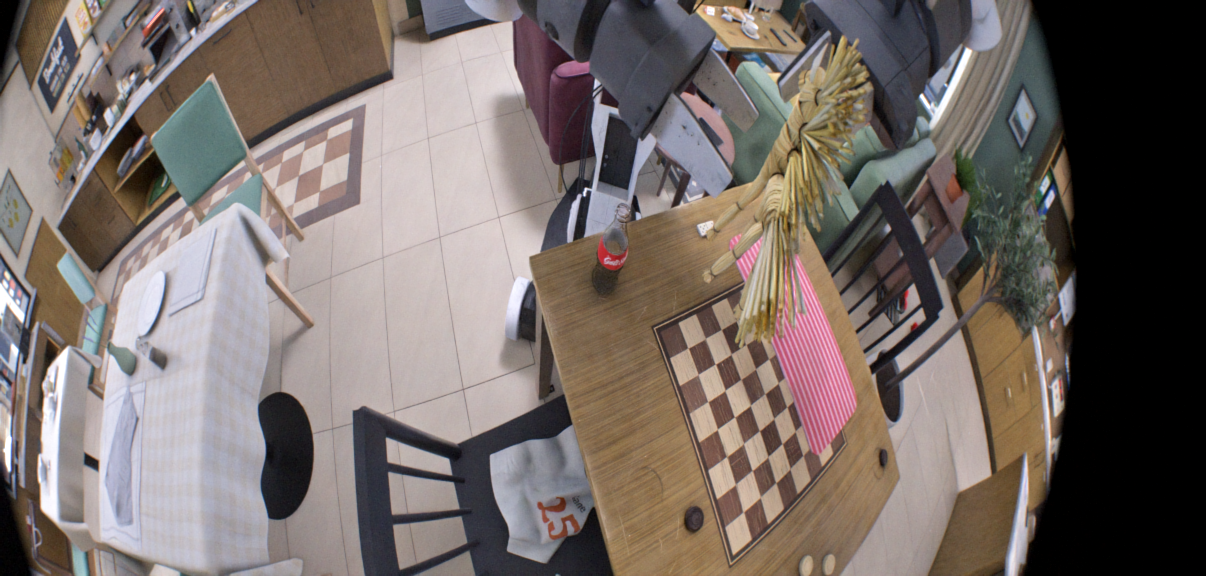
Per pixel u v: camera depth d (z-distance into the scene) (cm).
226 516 46.1
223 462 51.2
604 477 48.5
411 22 248.7
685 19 21.3
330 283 150.4
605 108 72.1
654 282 63.0
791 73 18.7
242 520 50.6
